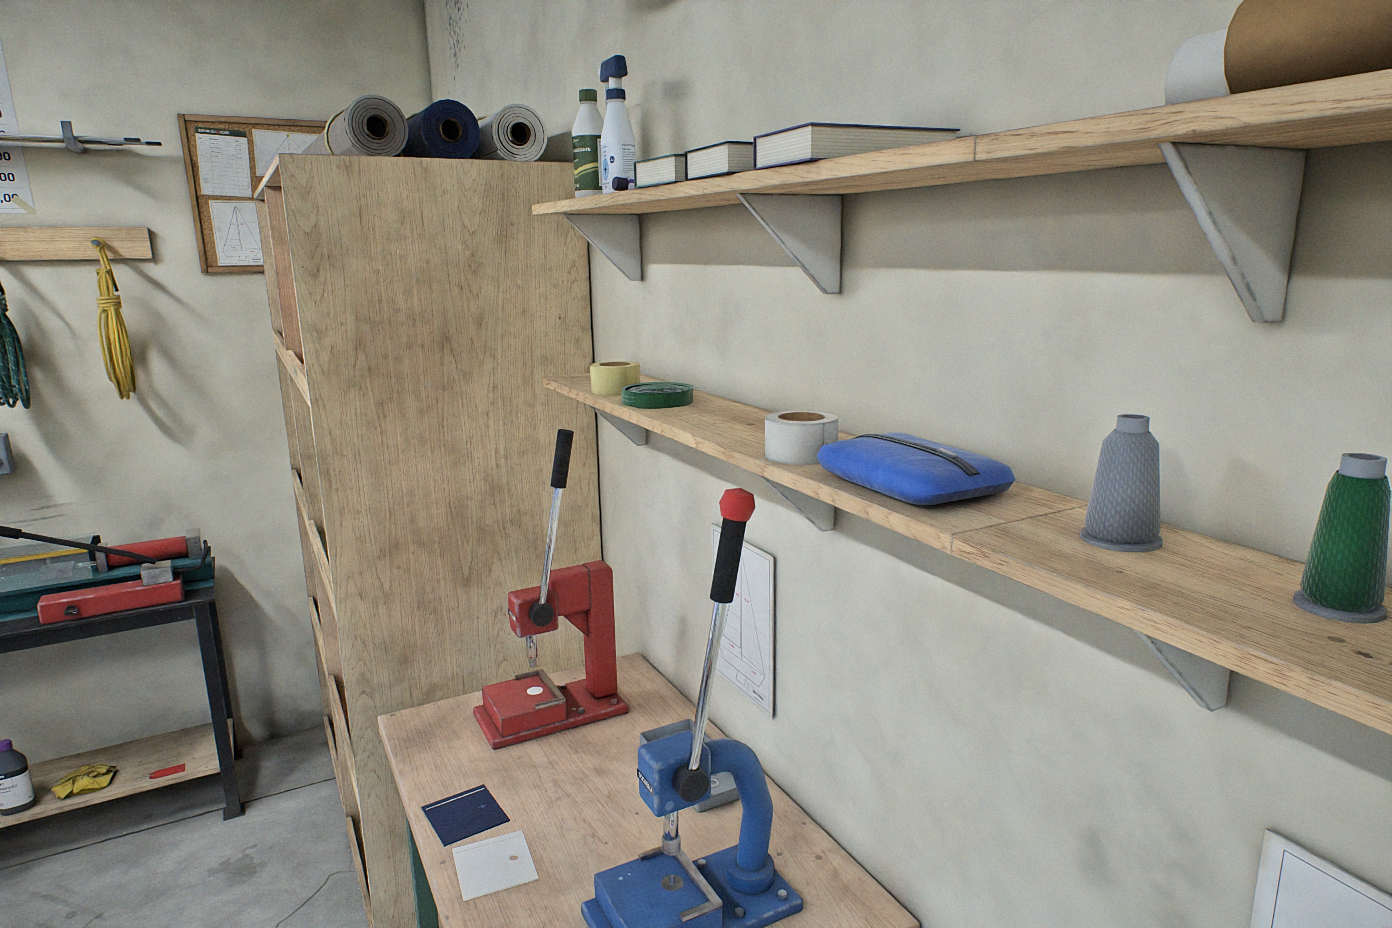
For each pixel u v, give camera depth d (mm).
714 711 1733
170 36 2781
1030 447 948
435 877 1321
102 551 2615
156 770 2891
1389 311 641
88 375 2864
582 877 1315
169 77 2801
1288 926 757
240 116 2911
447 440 1942
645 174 1250
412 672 2016
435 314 1874
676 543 1791
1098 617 898
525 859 1351
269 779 3115
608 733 1702
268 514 3204
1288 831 755
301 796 3015
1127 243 817
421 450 1920
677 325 1661
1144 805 879
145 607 2675
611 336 1957
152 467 3002
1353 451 673
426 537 1966
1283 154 657
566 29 1961
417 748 1662
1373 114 484
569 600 1713
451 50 2849
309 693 3408
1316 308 683
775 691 1507
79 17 2669
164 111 2813
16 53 2619
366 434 1859
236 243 2971
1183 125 559
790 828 1417
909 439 973
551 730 1699
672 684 1902
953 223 1006
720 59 1405
